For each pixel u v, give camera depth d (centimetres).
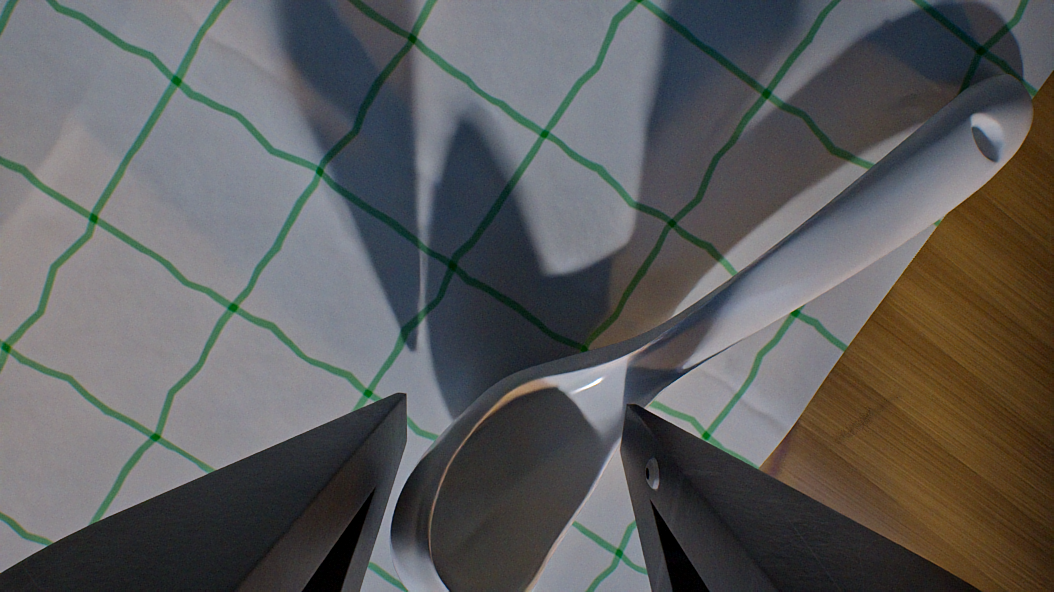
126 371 12.9
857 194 11.7
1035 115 13.2
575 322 13.1
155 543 6.8
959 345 13.7
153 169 12.4
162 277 12.7
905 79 12.8
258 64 12.1
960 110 11.9
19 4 11.9
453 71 12.4
